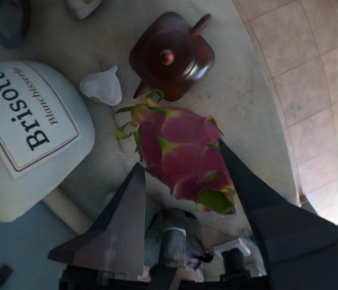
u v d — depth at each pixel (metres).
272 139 0.292
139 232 0.112
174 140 0.121
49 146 0.196
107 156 0.347
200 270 0.432
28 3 0.188
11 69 0.173
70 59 0.263
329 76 0.952
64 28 0.239
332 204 1.462
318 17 0.791
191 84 0.217
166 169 0.122
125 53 0.253
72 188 0.407
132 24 0.232
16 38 0.215
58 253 0.070
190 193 0.121
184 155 0.116
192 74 0.207
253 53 0.233
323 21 0.794
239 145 0.305
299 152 1.242
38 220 0.334
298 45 0.906
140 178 0.126
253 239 0.406
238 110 0.276
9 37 0.217
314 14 0.789
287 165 0.313
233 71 0.249
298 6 0.790
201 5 0.211
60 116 0.223
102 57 0.258
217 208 0.102
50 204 0.368
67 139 0.227
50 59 0.265
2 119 0.146
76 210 0.427
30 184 0.173
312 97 1.040
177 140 0.120
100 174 0.373
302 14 0.809
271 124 0.280
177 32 0.177
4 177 0.141
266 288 0.050
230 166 0.086
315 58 0.920
